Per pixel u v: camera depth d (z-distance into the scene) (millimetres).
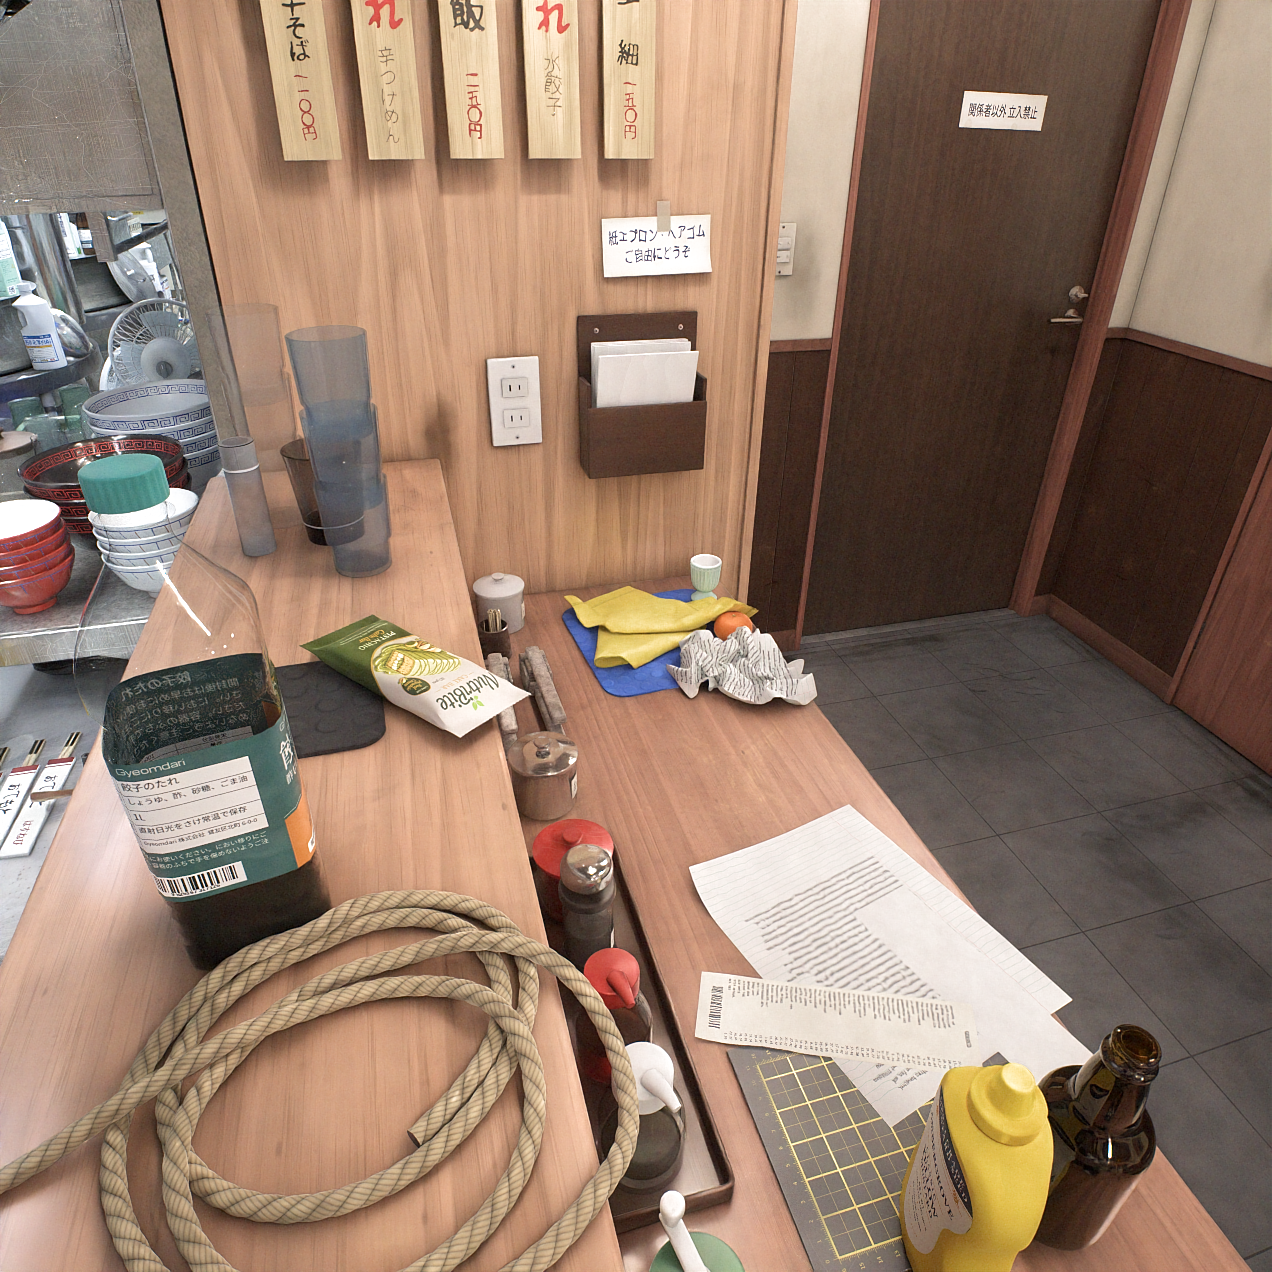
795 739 1001
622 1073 411
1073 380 2544
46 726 1036
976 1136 447
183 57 873
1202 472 2270
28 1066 399
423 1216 347
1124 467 2527
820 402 2300
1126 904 1822
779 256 2053
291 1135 375
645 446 1173
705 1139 593
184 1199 336
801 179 1989
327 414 1100
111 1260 329
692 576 1264
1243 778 2187
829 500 2544
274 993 439
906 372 2395
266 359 1046
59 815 901
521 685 1092
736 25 997
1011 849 1966
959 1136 453
